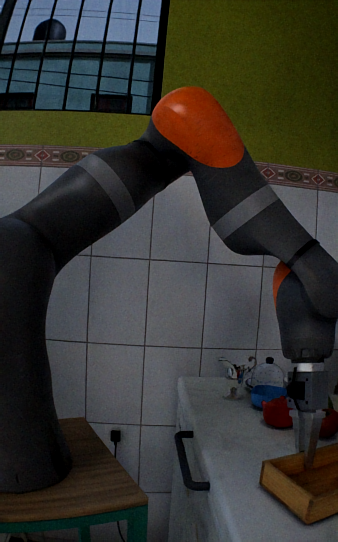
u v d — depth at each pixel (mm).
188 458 998
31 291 564
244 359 1412
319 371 680
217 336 1399
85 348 1350
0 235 560
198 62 1366
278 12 1394
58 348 1340
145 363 1374
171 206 1368
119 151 667
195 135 655
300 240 670
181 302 1381
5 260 542
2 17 1347
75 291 1342
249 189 688
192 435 916
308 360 687
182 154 693
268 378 1156
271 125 1402
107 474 654
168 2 1421
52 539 1353
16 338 560
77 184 634
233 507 571
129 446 1377
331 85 1425
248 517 541
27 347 576
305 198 1419
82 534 883
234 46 1379
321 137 1425
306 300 661
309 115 1417
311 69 1414
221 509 579
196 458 879
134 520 580
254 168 705
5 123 1299
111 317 1357
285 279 713
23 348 571
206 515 707
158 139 714
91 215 646
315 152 1423
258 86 1393
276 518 534
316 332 677
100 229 671
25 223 623
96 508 546
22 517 486
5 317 543
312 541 460
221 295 1396
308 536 475
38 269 577
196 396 1124
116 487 613
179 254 1376
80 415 1355
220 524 567
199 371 1397
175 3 1349
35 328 582
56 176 1323
